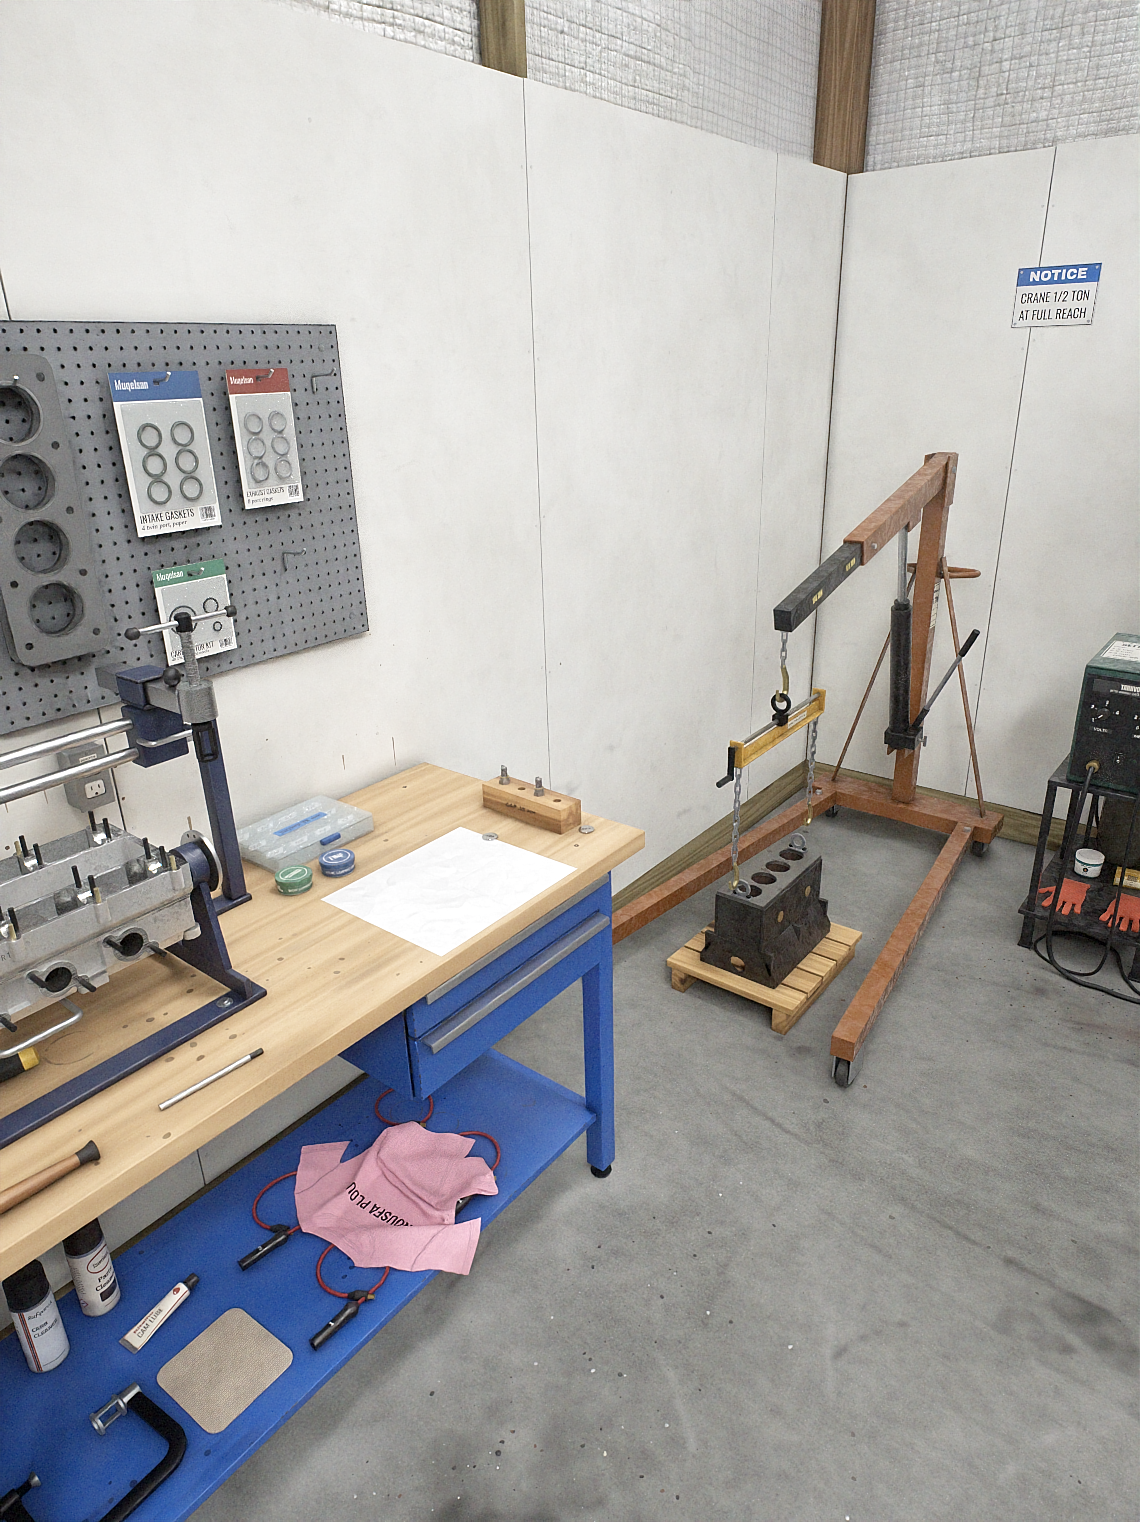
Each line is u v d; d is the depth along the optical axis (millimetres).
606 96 2553
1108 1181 2250
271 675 1970
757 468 3369
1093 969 3017
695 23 2772
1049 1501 1629
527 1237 2145
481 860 1882
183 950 1550
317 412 1899
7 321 1443
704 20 2797
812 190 3256
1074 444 3253
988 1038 2727
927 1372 1839
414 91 1939
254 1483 1685
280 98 1722
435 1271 1846
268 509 1859
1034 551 3433
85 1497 1485
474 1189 1984
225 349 1721
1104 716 2753
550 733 2756
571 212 2367
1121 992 2906
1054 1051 2670
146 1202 2008
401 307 2028
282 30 1698
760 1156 2345
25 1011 1221
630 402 2717
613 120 2414
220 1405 1608
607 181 2445
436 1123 2198
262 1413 1597
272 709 1990
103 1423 1584
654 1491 1658
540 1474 1687
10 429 1477
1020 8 3053
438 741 2400
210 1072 1333
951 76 3245
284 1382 1645
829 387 3672
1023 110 3150
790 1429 1748
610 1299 1998
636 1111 2496
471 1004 1705
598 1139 2244
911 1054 2672
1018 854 3714
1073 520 3326
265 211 1746
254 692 1947
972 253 3261
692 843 3598
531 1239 2140
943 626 3715
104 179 1524
